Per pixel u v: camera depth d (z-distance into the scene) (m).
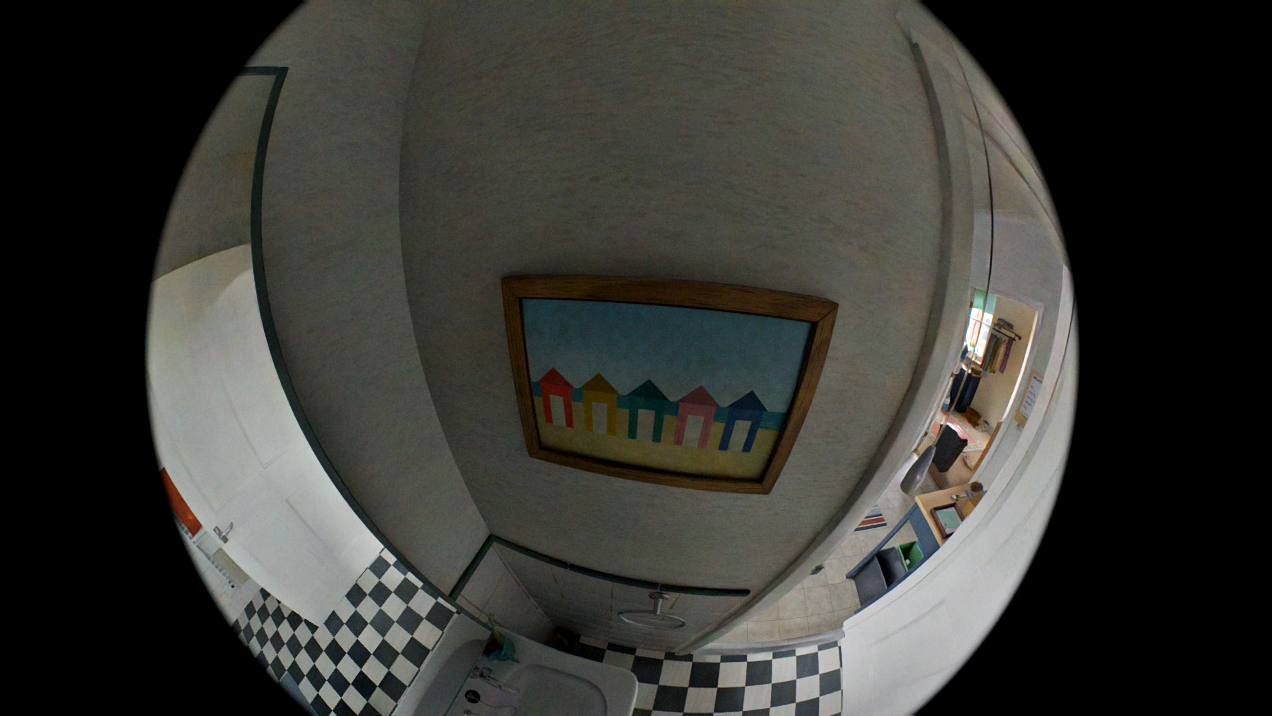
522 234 0.233
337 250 0.186
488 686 0.267
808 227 0.167
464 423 0.364
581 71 0.157
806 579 1.017
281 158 0.074
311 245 0.151
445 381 0.341
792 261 0.182
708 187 0.179
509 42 0.147
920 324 0.154
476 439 0.371
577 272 0.234
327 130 0.111
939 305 0.131
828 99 0.111
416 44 0.142
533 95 0.174
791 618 0.814
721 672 0.633
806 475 0.250
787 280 0.189
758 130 0.148
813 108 0.122
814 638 0.638
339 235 0.183
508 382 0.305
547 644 0.817
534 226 0.227
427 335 0.318
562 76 0.162
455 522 0.408
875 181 0.128
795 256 0.180
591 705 0.301
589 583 0.485
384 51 0.109
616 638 0.767
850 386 0.202
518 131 0.193
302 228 0.133
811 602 0.861
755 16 0.089
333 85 0.081
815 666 0.473
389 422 0.287
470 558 0.437
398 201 0.251
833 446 0.228
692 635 0.571
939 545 0.360
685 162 0.176
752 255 0.191
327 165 0.134
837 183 0.143
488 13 0.125
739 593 0.375
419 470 0.337
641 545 0.374
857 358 0.191
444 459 0.395
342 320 0.210
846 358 0.194
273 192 0.083
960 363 1.871
